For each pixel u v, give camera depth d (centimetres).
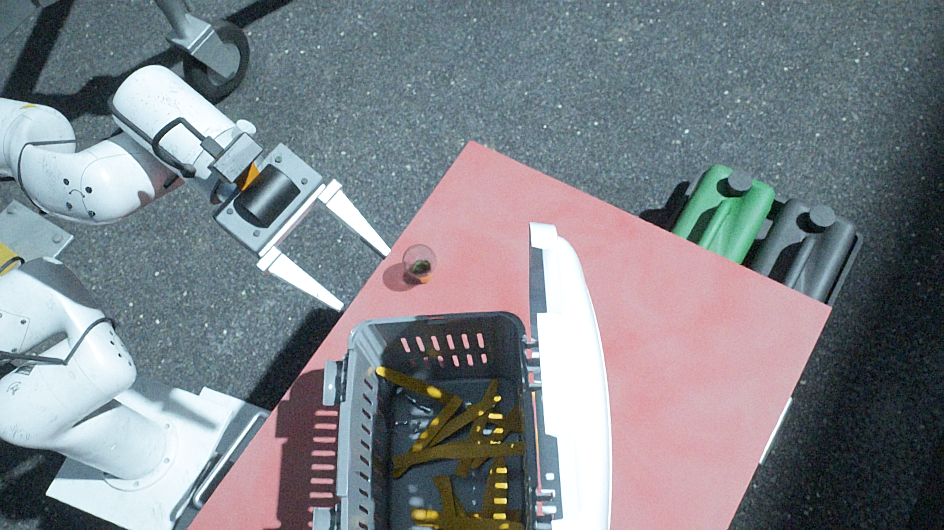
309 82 207.0
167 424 121.9
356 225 76.4
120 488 117.8
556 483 77.2
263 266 74.0
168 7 176.4
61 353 94.5
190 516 158.4
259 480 97.6
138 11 224.3
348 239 184.9
